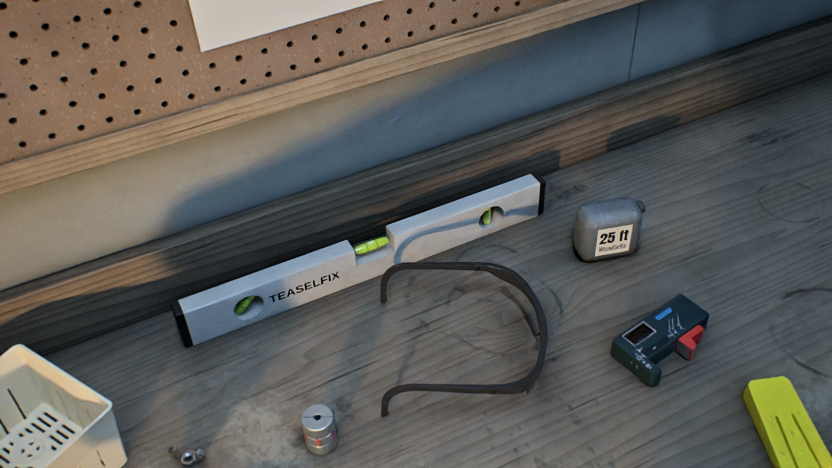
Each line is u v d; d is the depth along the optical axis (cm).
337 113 95.2
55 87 76.1
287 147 94.9
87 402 81.5
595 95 111.2
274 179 96.7
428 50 91.7
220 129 89.6
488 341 93.8
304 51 85.3
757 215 107.1
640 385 88.9
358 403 88.3
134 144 82.5
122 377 91.7
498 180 110.4
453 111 102.8
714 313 95.7
